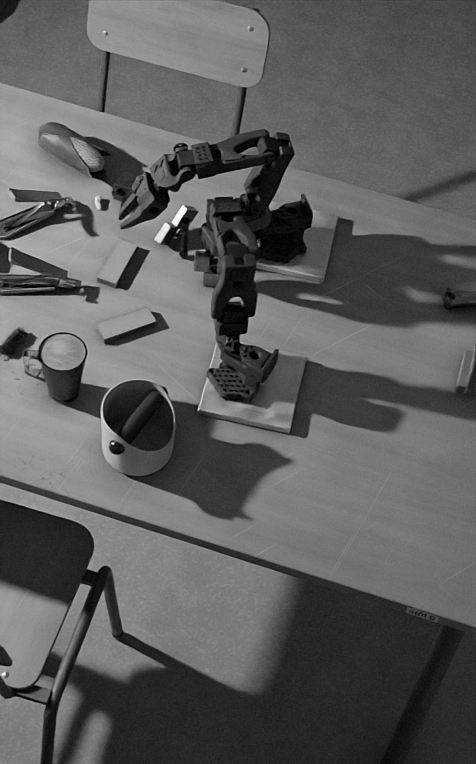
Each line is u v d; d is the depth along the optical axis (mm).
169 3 2856
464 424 2399
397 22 4106
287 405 2374
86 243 2554
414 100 3929
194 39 2891
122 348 2429
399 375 2446
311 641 2985
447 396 2429
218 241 2256
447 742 2884
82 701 2869
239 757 2830
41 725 2833
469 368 2442
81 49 3934
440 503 2308
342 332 2488
